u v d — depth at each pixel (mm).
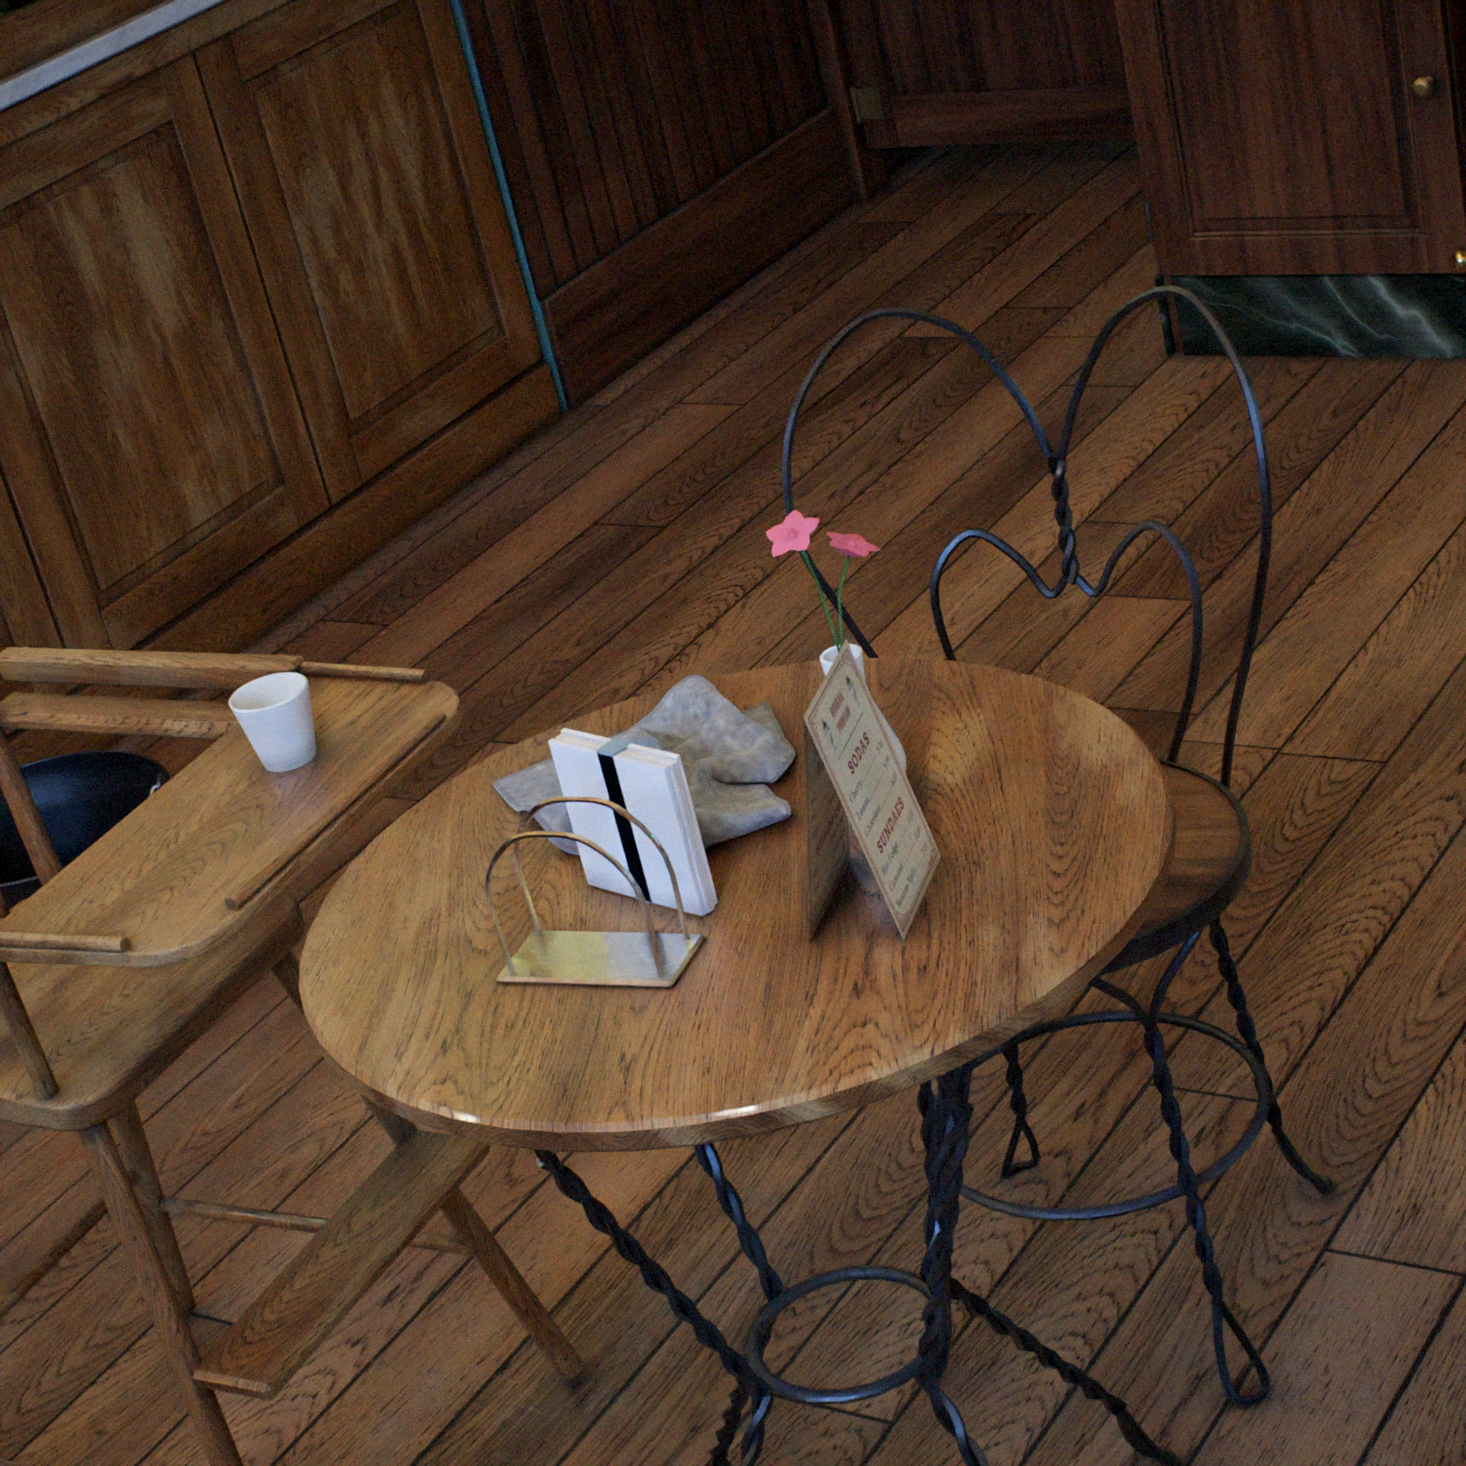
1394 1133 2872
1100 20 5395
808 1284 2315
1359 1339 2625
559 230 5091
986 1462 2188
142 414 4330
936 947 1917
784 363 5125
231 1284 3073
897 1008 1864
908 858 1969
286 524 4595
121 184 4260
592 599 4416
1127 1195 2878
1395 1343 2610
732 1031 1882
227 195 4433
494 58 4912
